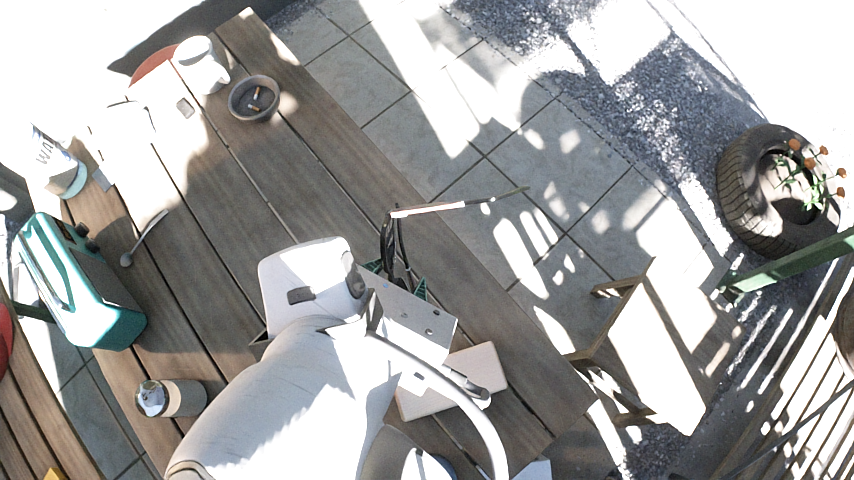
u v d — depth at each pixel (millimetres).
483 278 749
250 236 766
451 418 679
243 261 752
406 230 774
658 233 1563
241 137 829
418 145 1660
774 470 1096
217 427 180
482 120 1697
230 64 886
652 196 1609
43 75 1236
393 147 1656
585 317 1467
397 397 650
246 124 838
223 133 832
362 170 808
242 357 702
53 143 699
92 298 576
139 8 1362
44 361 1378
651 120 1711
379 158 816
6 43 1040
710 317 1017
